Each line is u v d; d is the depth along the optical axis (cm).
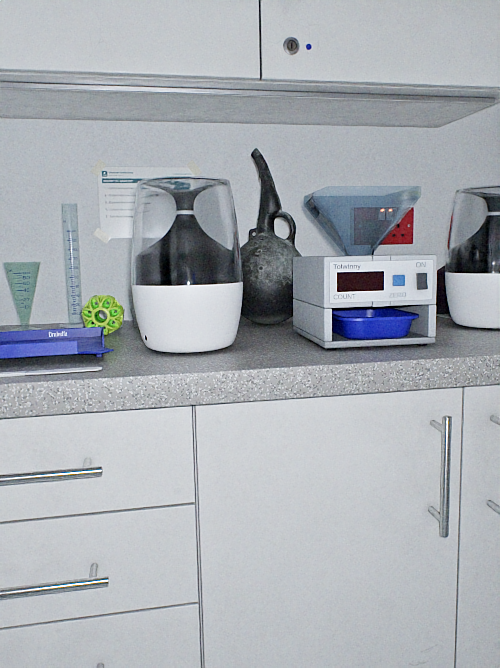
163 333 79.0
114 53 89.8
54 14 87.5
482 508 82.9
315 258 83.9
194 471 77.3
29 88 94.0
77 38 88.5
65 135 119.9
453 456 80.9
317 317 84.0
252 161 127.8
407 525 81.0
